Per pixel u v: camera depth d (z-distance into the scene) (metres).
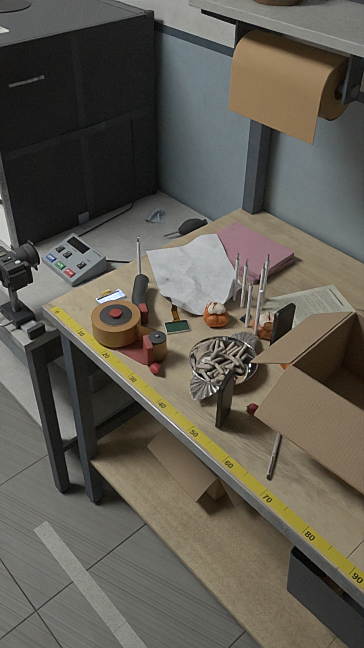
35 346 1.570
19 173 1.719
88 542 1.917
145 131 1.965
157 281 1.523
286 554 1.625
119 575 1.837
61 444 1.890
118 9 1.770
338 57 1.160
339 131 1.481
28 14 1.717
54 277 1.761
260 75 1.253
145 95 1.889
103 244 1.894
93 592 1.796
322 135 1.525
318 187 1.609
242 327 1.395
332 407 1.018
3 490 2.056
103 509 2.006
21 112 1.626
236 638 1.704
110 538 1.928
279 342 1.204
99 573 1.841
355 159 1.482
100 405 2.029
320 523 1.019
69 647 1.679
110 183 1.976
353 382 1.262
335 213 1.604
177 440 1.764
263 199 1.788
